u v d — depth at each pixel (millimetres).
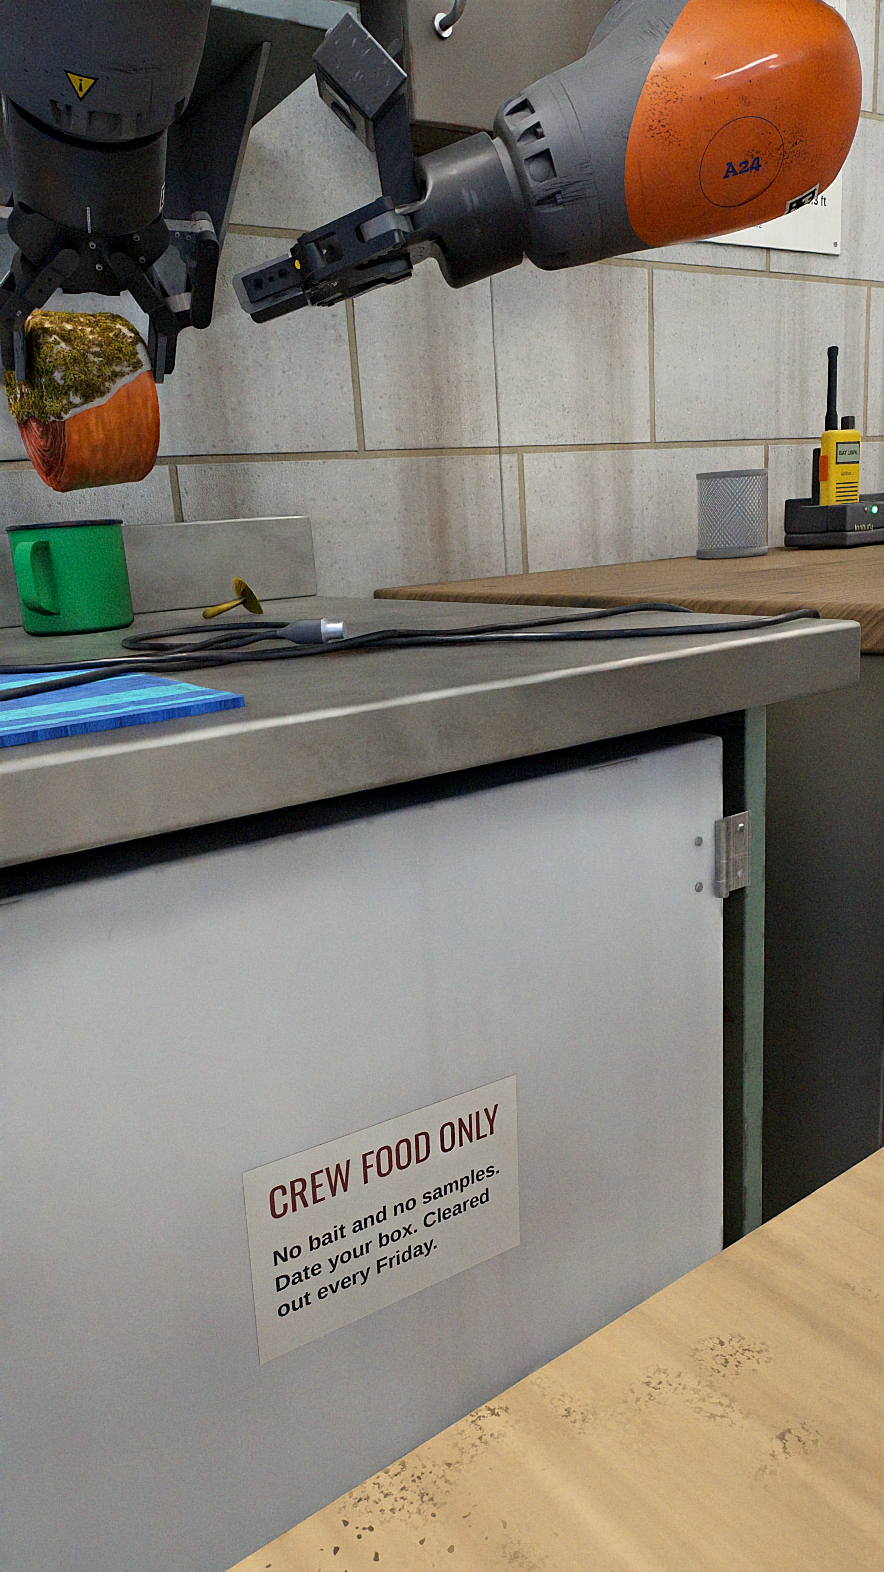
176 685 456
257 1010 463
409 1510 205
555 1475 210
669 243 661
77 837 358
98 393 637
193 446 1010
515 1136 558
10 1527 443
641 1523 199
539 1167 573
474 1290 563
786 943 748
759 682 525
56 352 625
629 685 479
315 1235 500
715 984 624
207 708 406
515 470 1211
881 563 980
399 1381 546
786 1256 266
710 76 584
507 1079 548
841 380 1473
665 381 1305
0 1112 410
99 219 539
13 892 405
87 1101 429
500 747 446
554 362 1213
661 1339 242
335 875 472
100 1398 455
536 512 1237
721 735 631
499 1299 574
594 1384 231
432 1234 540
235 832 465
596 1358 238
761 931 653
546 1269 590
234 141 871
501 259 650
